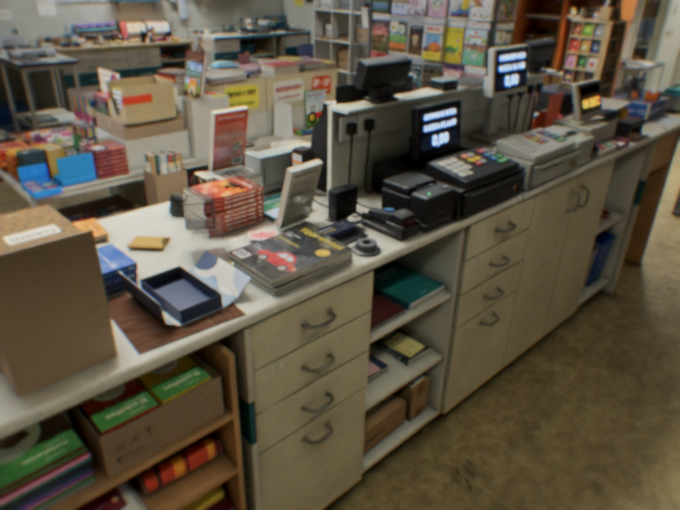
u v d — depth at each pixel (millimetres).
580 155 2428
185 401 1340
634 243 3830
